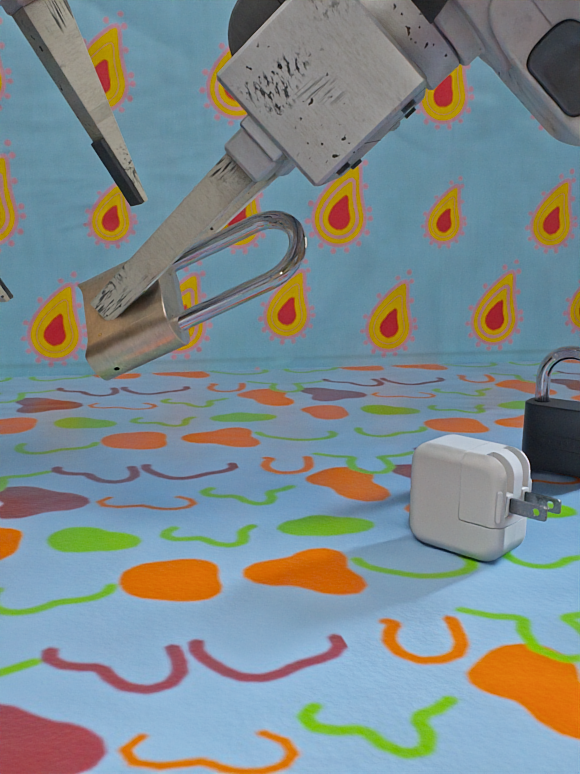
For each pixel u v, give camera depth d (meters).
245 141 0.348
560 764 0.260
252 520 0.448
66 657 0.315
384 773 0.255
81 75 0.387
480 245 0.847
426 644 0.328
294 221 0.391
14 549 0.408
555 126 0.366
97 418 0.641
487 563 0.400
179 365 0.806
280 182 0.793
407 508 0.468
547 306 0.875
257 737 0.271
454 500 0.401
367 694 0.295
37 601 0.357
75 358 0.784
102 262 0.772
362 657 0.318
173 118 0.762
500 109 0.824
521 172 0.841
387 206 0.819
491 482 0.388
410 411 0.674
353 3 0.319
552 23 0.332
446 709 0.287
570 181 0.854
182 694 0.293
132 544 0.416
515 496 0.395
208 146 0.773
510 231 0.851
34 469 0.524
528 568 0.395
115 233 0.770
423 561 0.401
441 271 0.843
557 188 0.853
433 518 0.410
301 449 0.571
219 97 0.767
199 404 0.687
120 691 0.294
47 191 0.751
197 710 0.284
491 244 0.849
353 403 0.697
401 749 0.266
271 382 0.768
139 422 0.632
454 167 0.826
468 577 0.385
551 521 0.452
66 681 0.300
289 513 0.458
